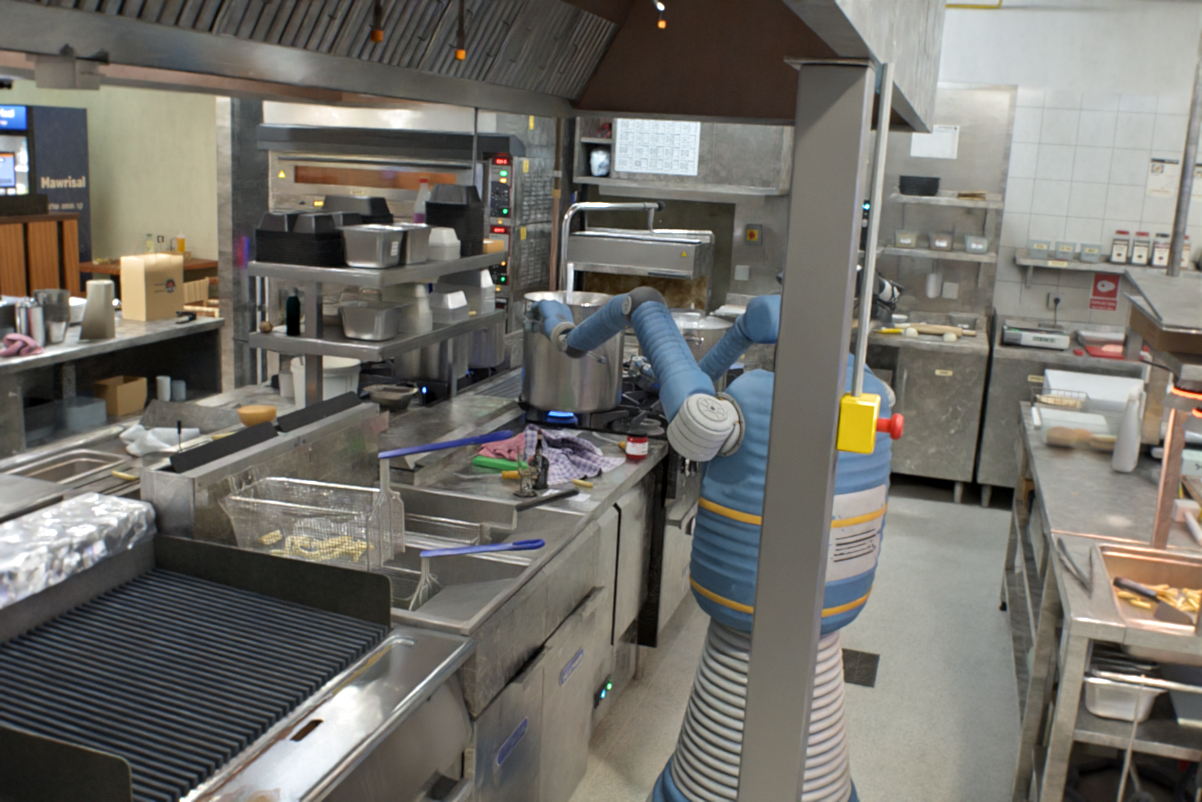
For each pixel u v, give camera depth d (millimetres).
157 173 9574
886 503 2644
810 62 1558
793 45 4504
